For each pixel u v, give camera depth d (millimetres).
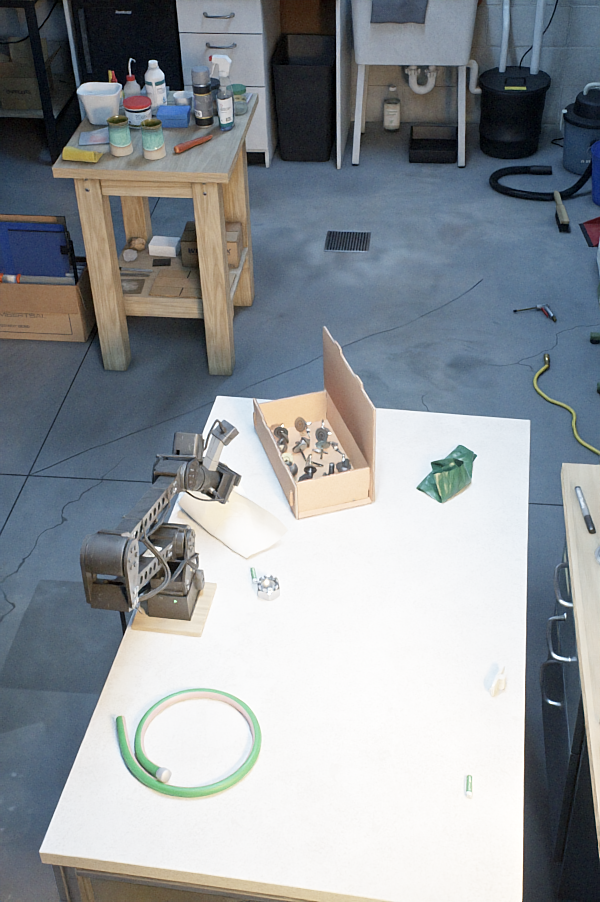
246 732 2182
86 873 2038
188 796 2066
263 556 2556
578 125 5584
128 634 2385
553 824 2696
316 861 1970
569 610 2562
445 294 4895
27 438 4184
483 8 5920
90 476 4003
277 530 2557
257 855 1982
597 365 4448
